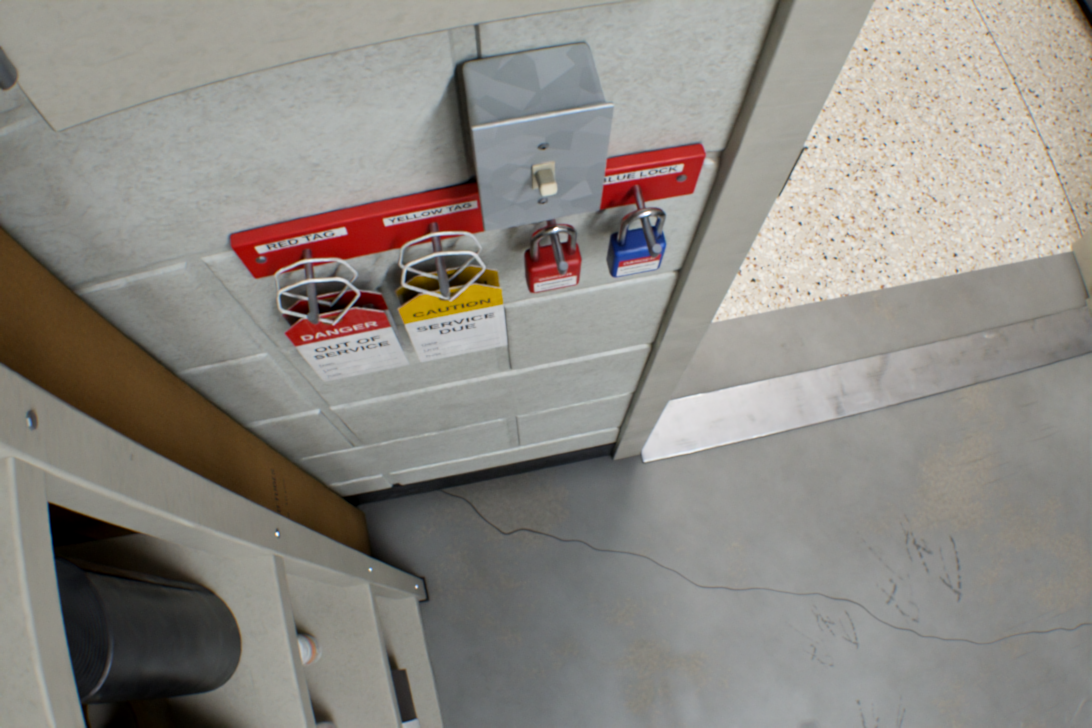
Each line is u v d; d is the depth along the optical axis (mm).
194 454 709
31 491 287
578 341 913
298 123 447
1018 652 1462
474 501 1533
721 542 1521
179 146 435
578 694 1439
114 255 523
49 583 283
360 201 543
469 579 1493
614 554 1512
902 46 1851
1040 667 1452
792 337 1636
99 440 361
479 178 458
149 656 436
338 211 543
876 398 1600
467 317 672
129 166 438
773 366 1618
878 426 1589
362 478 1342
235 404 867
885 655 1464
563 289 765
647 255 616
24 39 216
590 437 1389
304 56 273
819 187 1731
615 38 441
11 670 252
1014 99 1825
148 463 416
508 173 459
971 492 1554
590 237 674
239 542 547
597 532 1522
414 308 632
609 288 790
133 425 585
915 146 1771
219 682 572
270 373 805
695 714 1432
